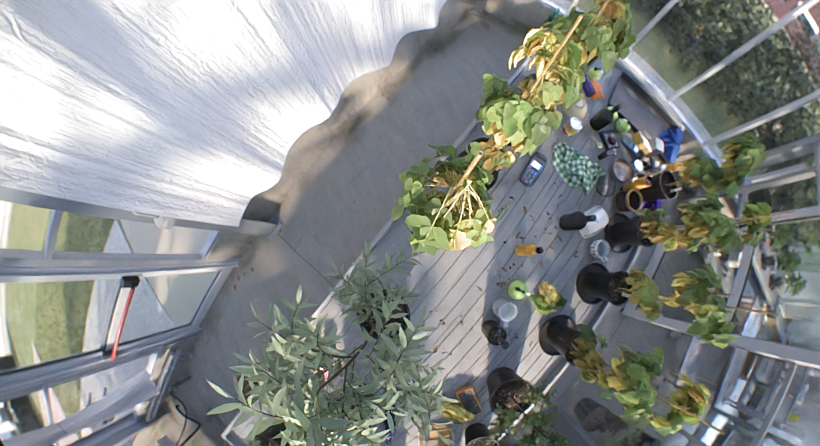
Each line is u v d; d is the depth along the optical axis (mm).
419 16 1410
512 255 1180
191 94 656
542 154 1233
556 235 1191
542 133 521
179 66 556
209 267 1560
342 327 1146
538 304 1098
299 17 795
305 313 1882
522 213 1201
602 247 1157
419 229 397
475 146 877
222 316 1873
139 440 1334
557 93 743
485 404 1095
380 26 1165
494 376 1049
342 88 1421
